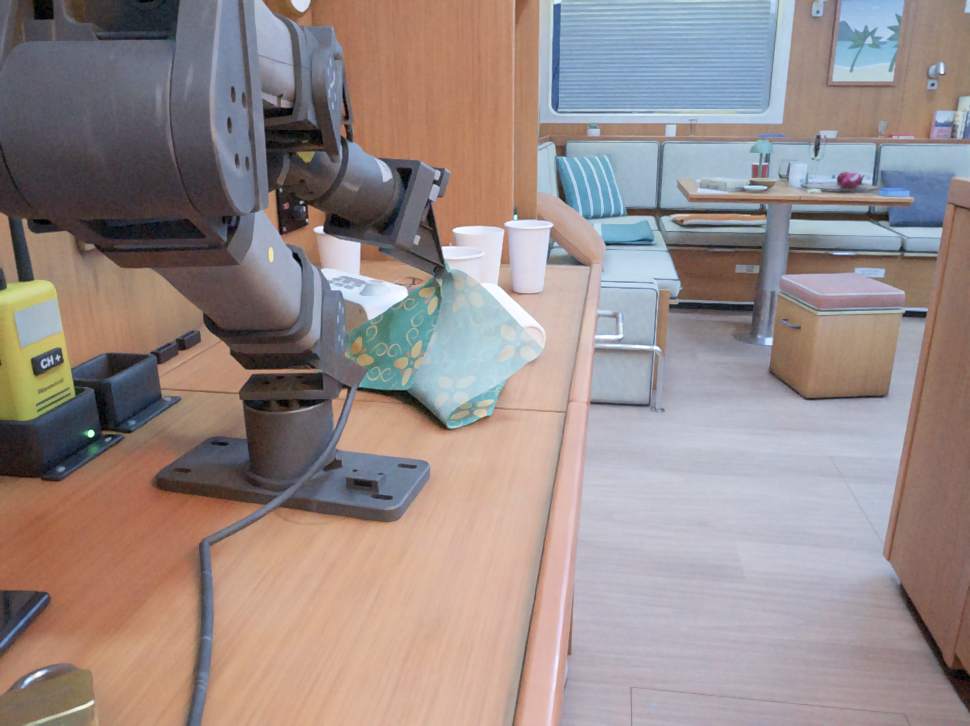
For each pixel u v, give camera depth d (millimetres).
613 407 2836
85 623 399
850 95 4482
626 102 4742
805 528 2009
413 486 524
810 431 2616
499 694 350
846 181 3237
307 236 1279
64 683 333
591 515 2082
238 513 509
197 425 652
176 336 901
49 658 372
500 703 345
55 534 483
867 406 2834
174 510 513
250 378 538
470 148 1279
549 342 882
